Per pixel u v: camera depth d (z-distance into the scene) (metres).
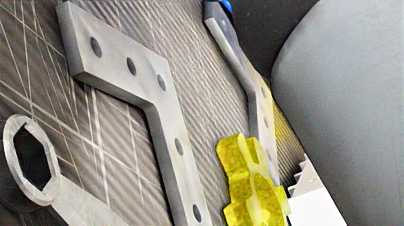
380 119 0.082
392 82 0.082
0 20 0.178
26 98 0.177
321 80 0.090
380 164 0.082
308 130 0.093
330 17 0.090
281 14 0.096
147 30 0.267
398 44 0.083
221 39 0.336
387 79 0.083
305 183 0.356
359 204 0.086
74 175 0.185
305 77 0.092
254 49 0.101
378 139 0.082
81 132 0.196
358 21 0.088
